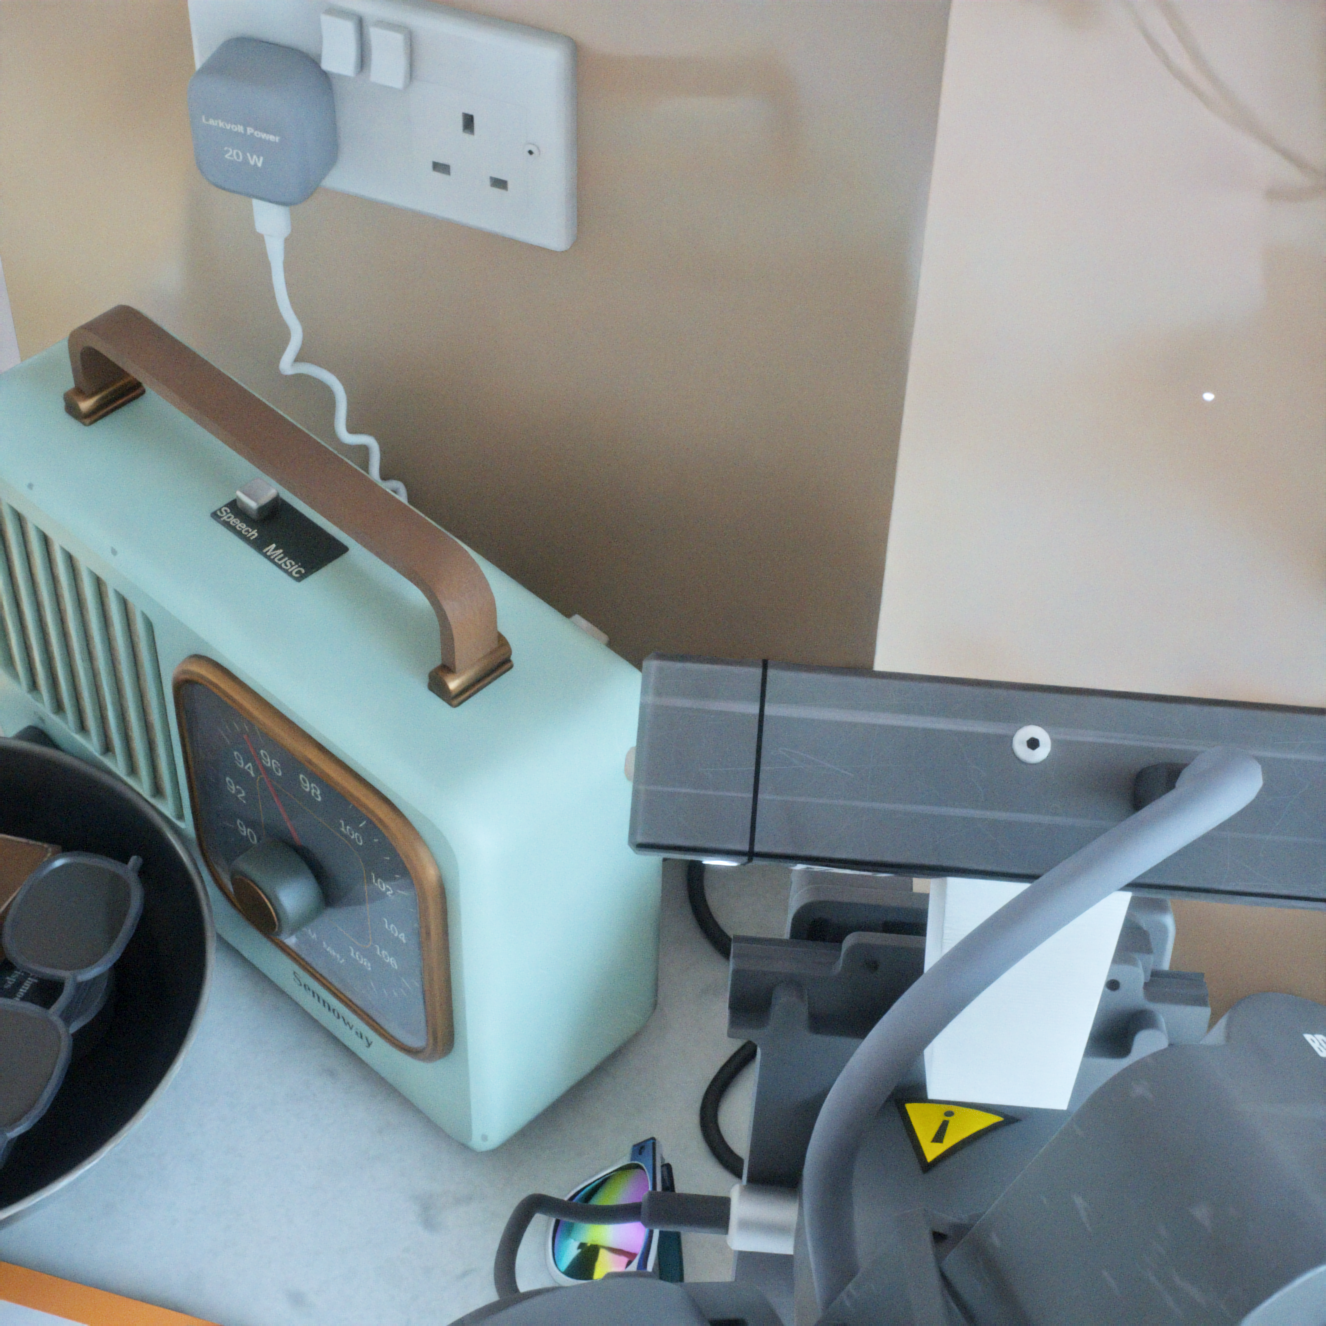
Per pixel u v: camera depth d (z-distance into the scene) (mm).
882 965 444
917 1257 345
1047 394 743
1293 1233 321
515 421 1034
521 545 1082
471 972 908
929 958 426
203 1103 1022
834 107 878
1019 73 676
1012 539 785
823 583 1031
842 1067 447
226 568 930
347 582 927
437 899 886
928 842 399
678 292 958
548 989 946
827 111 880
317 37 928
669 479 1024
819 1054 446
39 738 1076
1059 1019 417
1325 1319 330
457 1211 993
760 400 979
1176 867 400
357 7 913
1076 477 759
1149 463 746
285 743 899
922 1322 340
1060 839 400
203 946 991
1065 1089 425
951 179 706
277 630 910
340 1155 1008
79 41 984
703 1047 1046
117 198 1033
